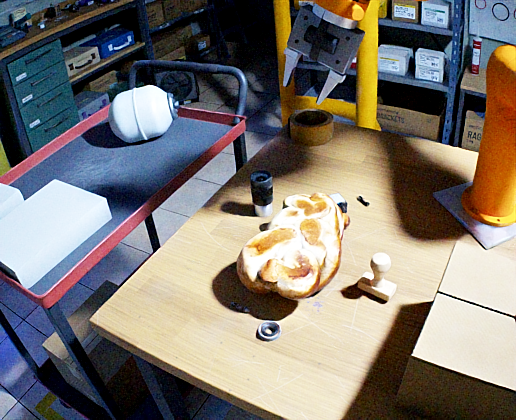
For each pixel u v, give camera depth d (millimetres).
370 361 562
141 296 695
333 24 583
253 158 995
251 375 566
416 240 737
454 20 1892
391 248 729
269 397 537
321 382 547
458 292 491
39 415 1376
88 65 2850
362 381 540
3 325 1099
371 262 621
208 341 616
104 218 879
